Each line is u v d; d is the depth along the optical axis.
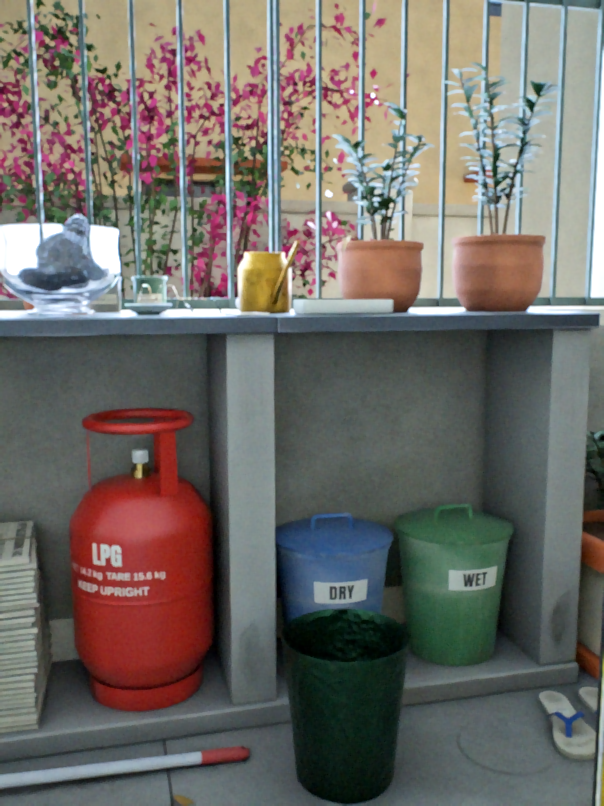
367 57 8.174
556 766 1.572
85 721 1.649
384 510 2.082
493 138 1.823
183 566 1.653
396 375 2.038
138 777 1.540
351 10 8.068
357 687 1.400
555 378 1.792
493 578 1.862
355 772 1.441
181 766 1.562
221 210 4.250
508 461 1.998
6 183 3.901
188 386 1.911
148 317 1.525
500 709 1.786
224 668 1.812
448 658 1.885
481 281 1.832
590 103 2.428
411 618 1.933
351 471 2.044
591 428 2.202
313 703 1.429
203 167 7.527
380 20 4.462
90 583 1.639
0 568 1.567
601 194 2.391
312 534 1.829
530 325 1.725
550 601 1.871
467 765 1.575
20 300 1.909
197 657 1.716
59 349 1.826
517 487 1.959
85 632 1.669
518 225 2.188
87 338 1.838
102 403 1.867
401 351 2.033
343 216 4.976
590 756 1.593
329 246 4.981
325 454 2.021
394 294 1.774
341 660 1.634
